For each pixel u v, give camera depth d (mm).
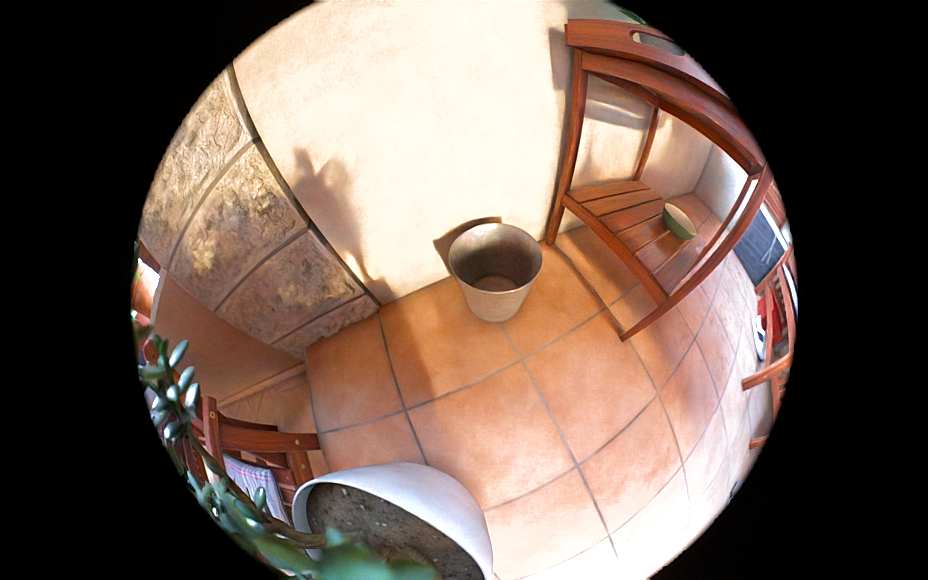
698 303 436
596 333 472
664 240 331
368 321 574
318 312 477
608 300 515
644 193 443
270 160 167
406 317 566
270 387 752
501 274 587
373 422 422
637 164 474
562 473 311
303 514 109
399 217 389
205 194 95
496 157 352
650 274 299
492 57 159
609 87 206
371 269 467
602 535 165
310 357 530
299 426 645
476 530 132
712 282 459
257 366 592
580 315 505
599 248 618
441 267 576
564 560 143
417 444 390
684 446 223
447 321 546
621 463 282
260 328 381
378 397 456
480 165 358
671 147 402
